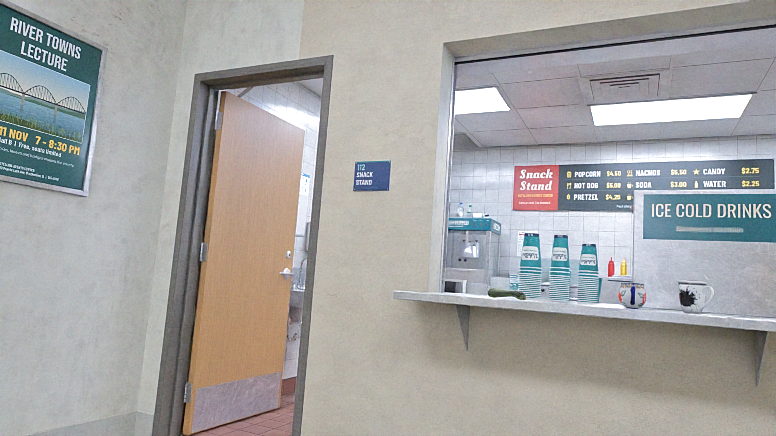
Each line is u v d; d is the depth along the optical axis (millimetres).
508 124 5194
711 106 4308
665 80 3877
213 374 3264
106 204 2864
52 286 2606
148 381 3051
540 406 2137
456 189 6185
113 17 2886
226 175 3343
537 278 2558
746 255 2153
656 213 2313
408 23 2644
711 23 2200
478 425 2230
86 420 2777
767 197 2149
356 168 2650
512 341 2218
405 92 2597
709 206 2232
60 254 2639
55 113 2596
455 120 5177
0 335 2396
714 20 2175
